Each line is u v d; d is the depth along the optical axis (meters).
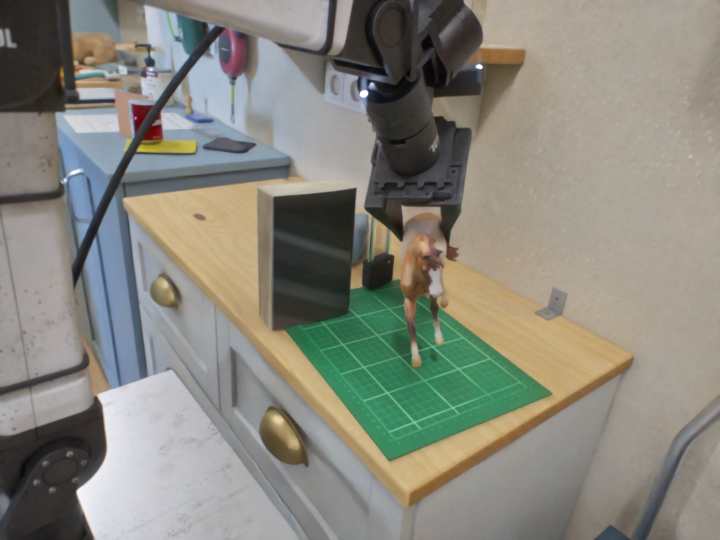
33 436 0.339
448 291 0.801
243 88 1.397
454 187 0.528
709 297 0.608
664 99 0.601
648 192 0.636
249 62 1.341
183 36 1.460
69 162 1.434
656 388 0.680
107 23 3.094
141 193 1.102
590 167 0.686
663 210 0.627
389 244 0.773
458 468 0.501
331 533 0.627
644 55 0.608
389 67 0.403
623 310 0.692
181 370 0.987
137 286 1.121
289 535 0.450
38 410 0.334
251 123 1.404
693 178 0.595
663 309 0.652
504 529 0.658
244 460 0.809
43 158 0.286
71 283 0.330
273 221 0.597
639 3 0.601
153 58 1.713
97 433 0.368
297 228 0.615
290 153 1.277
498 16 0.746
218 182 1.197
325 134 1.143
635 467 0.728
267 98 1.308
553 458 0.665
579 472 0.755
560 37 0.681
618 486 0.756
